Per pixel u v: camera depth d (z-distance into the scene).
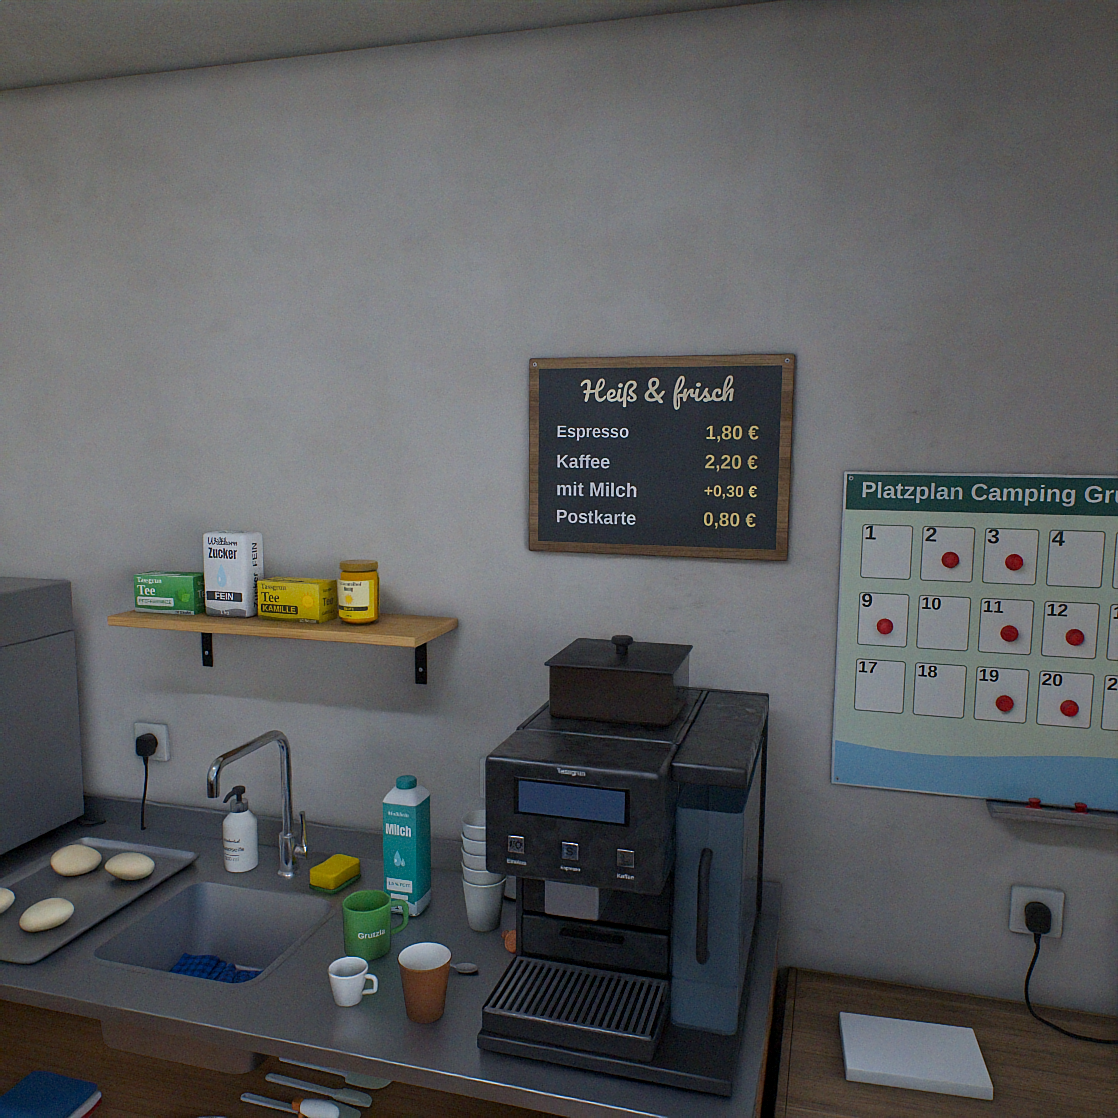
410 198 1.811
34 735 1.991
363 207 1.840
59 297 2.055
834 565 1.675
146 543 2.067
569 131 1.714
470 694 1.897
